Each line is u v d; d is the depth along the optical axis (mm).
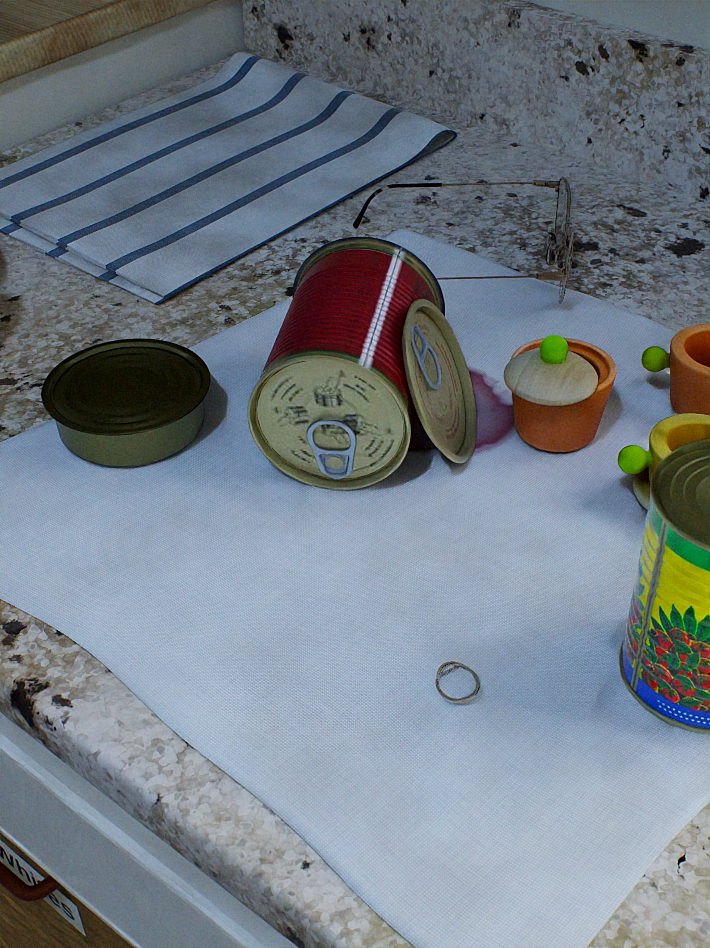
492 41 1004
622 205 944
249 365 784
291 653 601
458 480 698
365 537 663
